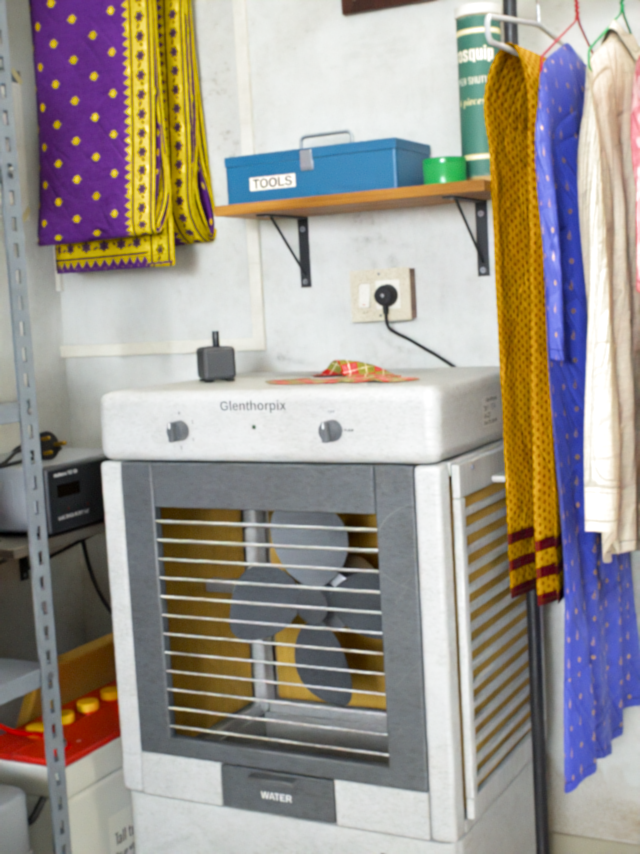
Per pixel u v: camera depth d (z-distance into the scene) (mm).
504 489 1882
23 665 1844
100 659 2326
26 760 1977
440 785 1717
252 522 2286
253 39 2271
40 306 2492
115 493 1924
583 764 1694
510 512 1767
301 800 1827
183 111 2279
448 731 1703
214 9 2302
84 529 2143
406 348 2198
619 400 1673
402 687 1727
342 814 1797
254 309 2321
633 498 1707
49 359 2516
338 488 1739
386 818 1763
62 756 1858
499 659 1853
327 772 1801
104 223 2219
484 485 1787
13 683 1769
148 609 1920
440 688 1700
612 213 1639
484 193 1954
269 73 2264
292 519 1962
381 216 2192
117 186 2207
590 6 1981
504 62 1715
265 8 2253
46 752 1876
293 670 2297
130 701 1957
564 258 1664
